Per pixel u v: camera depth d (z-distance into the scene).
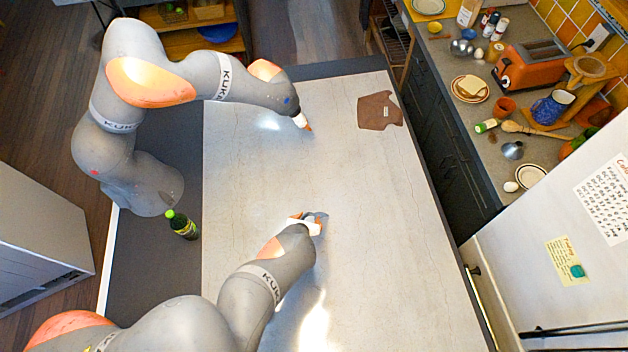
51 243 1.827
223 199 1.361
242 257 1.242
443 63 1.663
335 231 1.282
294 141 1.493
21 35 3.268
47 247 1.780
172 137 1.522
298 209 1.331
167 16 2.271
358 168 1.416
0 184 1.658
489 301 1.382
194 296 0.619
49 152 2.577
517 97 1.544
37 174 2.483
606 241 0.787
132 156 1.103
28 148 2.601
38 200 1.890
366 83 1.652
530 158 1.383
